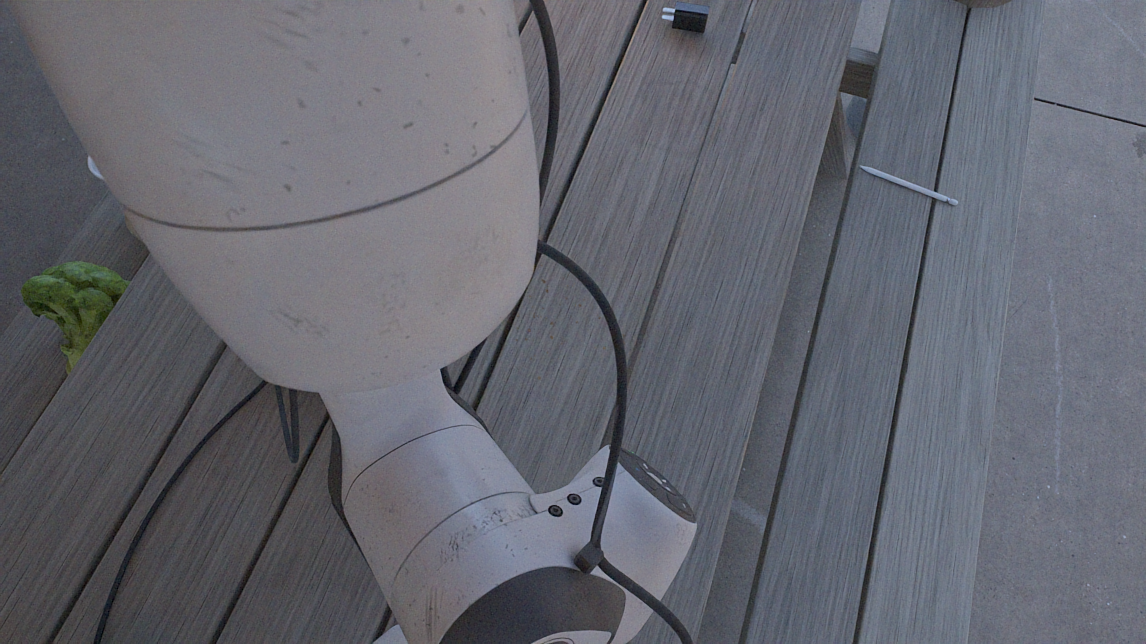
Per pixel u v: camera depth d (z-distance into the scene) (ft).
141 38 0.384
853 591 3.030
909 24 4.282
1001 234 3.711
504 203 0.558
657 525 1.198
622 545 1.162
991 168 3.873
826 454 3.260
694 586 2.126
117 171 0.461
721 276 2.534
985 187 3.825
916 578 3.050
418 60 0.440
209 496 2.236
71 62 0.409
